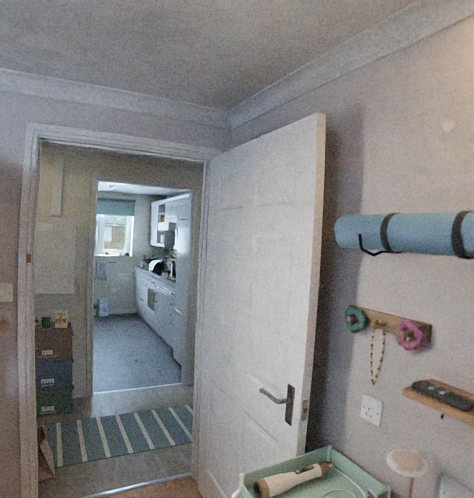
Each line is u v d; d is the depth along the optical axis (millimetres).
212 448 1849
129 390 3390
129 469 2172
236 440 1600
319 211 1189
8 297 1579
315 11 1029
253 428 1469
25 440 1615
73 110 1696
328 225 1365
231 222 1738
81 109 1714
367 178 1196
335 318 1309
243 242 1618
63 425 2611
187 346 3627
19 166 1589
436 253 870
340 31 1127
